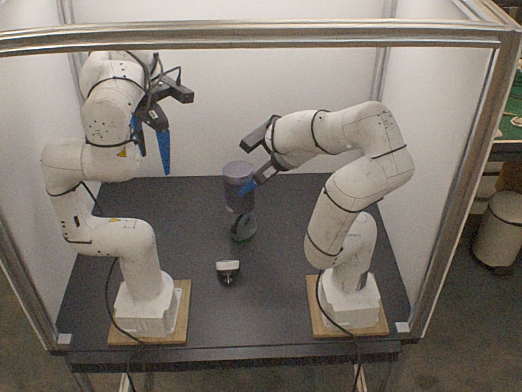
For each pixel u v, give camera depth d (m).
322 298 1.147
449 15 0.912
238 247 1.341
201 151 1.524
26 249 1.007
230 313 1.174
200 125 1.463
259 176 1.115
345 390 1.867
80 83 0.898
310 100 1.429
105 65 0.893
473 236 2.519
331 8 1.259
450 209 0.869
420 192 1.107
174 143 1.500
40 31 0.638
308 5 1.250
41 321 1.014
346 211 0.813
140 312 1.067
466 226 2.577
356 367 1.708
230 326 1.146
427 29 0.650
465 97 0.861
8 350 1.955
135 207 1.464
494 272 2.283
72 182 0.885
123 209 1.457
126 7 1.226
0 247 0.870
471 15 0.755
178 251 1.328
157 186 1.542
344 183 0.800
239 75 1.366
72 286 1.230
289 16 1.266
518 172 2.455
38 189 1.078
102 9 1.225
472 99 0.834
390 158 0.836
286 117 0.977
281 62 1.348
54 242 1.161
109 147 0.817
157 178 1.573
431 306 1.050
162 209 1.458
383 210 1.420
